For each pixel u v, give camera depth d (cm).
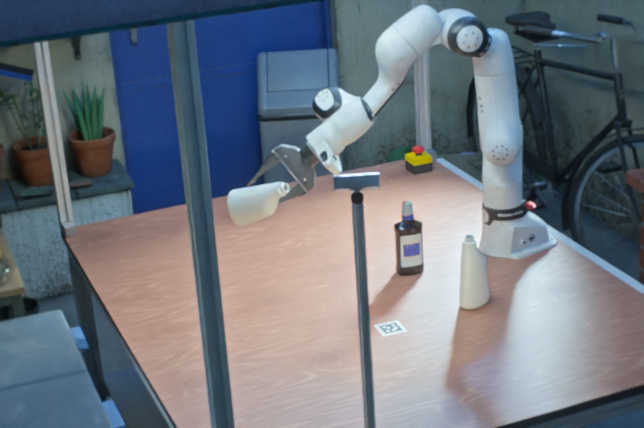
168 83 564.6
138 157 571.3
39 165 519.8
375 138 596.2
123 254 377.4
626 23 503.9
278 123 541.1
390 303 336.6
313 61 544.8
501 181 352.6
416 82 428.5
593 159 492.7
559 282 342.0
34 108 533.4
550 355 305.6
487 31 334.5
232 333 326.2
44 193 517.0
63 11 91.9
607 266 350.1
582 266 350.4
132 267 368.3
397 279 349.9
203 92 572.1
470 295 327.7
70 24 92.4
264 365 309.6
